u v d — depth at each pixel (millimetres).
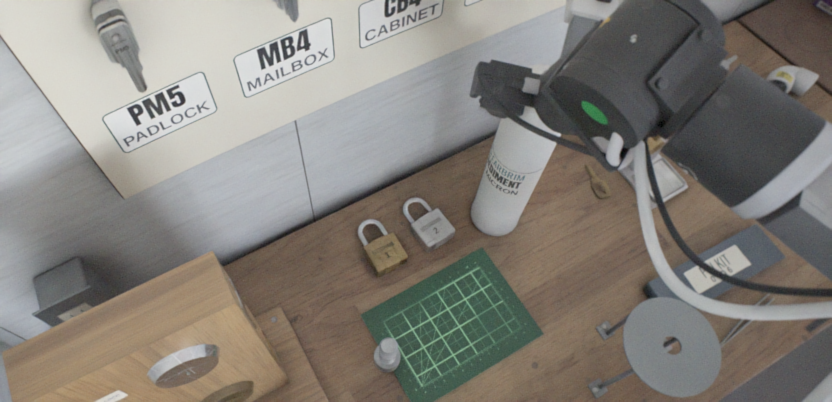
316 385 606
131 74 342
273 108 496
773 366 1377
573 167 721
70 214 506
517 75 402
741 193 237
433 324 641
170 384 412
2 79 357
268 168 596
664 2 245
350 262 691
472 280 660
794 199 227
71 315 564
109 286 628
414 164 742
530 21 587
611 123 271
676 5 243
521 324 629
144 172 486
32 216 482
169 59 396
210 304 363
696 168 251
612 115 262
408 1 458
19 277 545
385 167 712
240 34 408
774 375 1366
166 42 383
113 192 510
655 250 287
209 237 656
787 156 219
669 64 239
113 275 626
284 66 458
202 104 451
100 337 360
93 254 575
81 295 542
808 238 229
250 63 438
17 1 304
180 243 637
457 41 535
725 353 585
